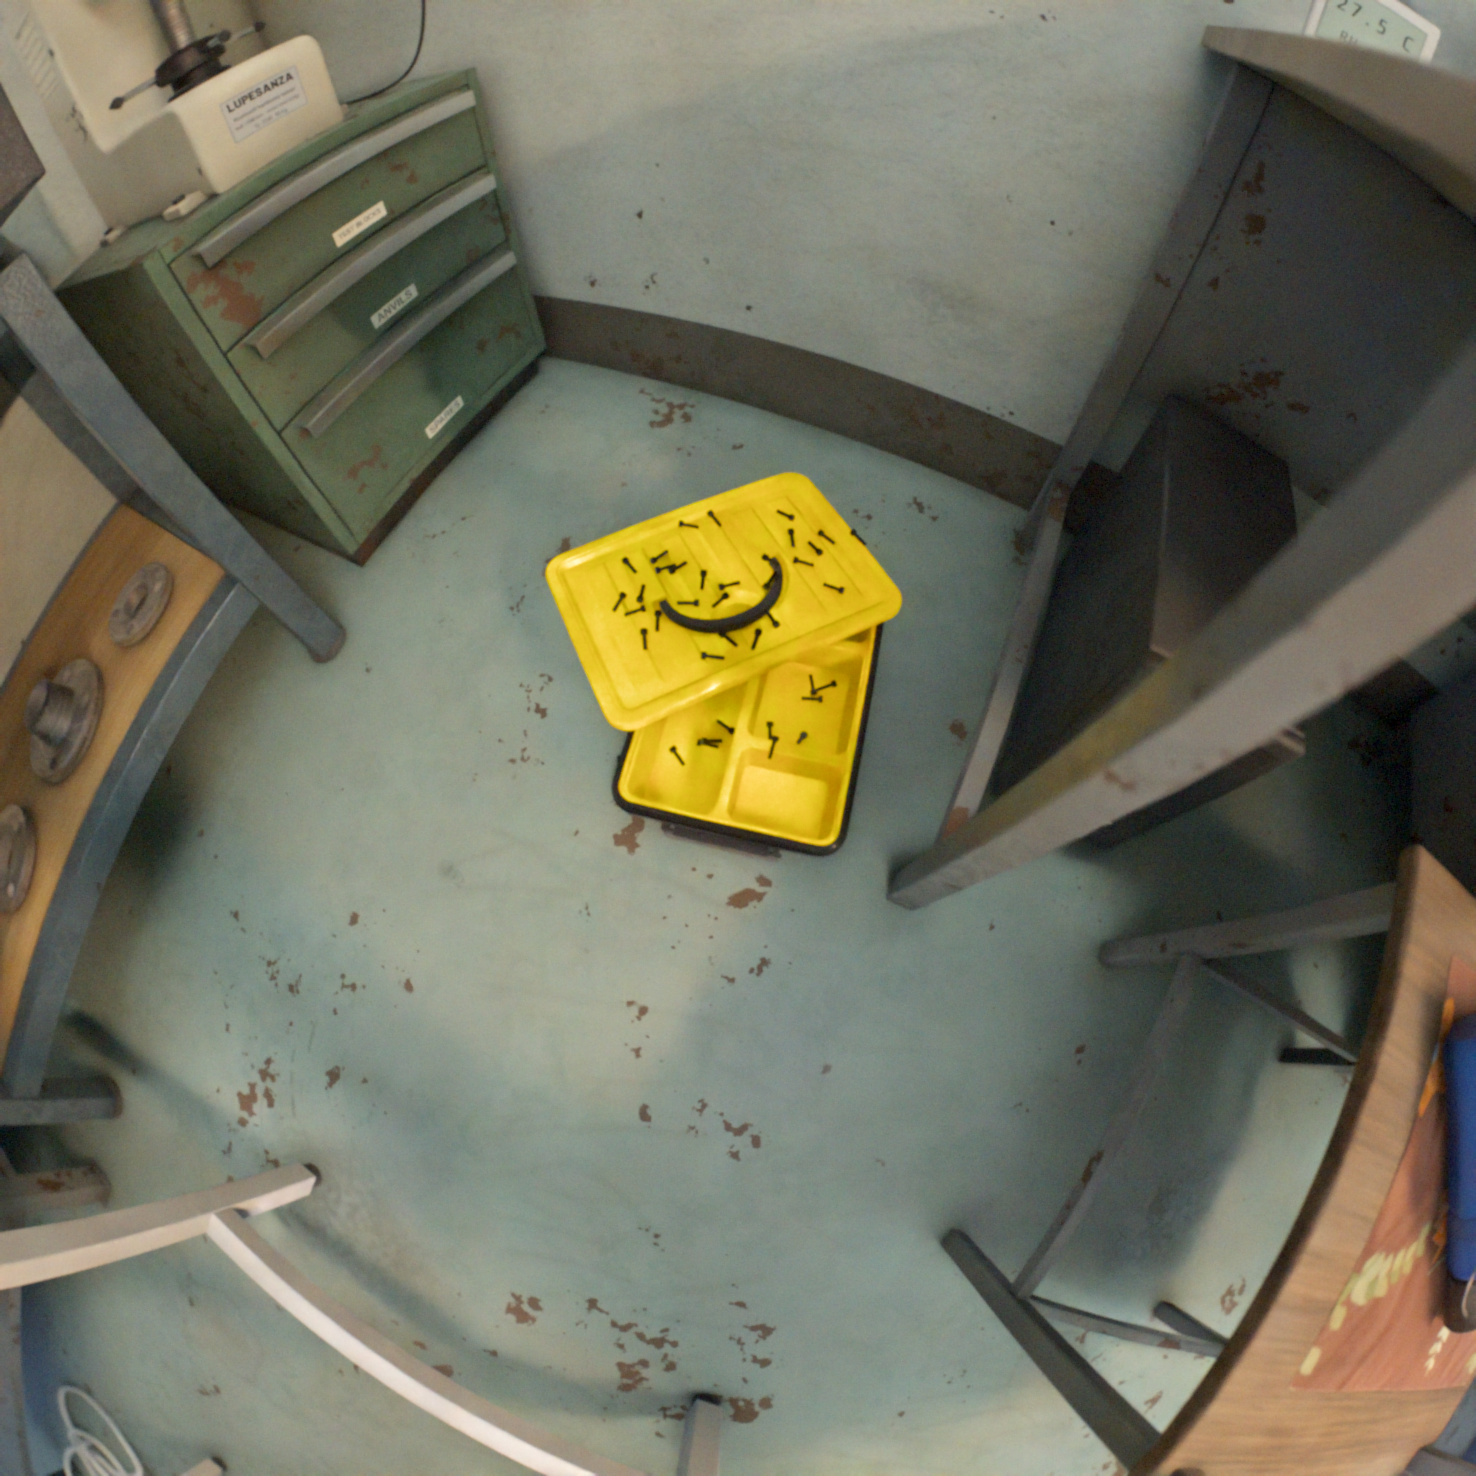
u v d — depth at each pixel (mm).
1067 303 577
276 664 808
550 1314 502
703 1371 478
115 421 354
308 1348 435
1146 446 562
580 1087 613
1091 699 499
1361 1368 116
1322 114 195
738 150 565
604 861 708
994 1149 581
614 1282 524
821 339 799
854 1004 650
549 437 960
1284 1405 122
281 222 419
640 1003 650
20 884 428
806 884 699
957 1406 444
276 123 347
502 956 665
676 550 673
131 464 394
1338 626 122
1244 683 162
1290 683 149
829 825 591
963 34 339
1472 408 62
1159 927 669
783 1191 571
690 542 683
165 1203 310
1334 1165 186
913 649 808
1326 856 691
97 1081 520
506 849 712
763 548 675
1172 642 406
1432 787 577
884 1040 634
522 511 899
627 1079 618
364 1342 321
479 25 432
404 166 507
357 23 411
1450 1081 175
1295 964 637
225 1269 464
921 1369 472
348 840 711
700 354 918
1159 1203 535
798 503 712
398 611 836
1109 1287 496
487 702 781
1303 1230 176
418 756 754
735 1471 411
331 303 551
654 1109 606
